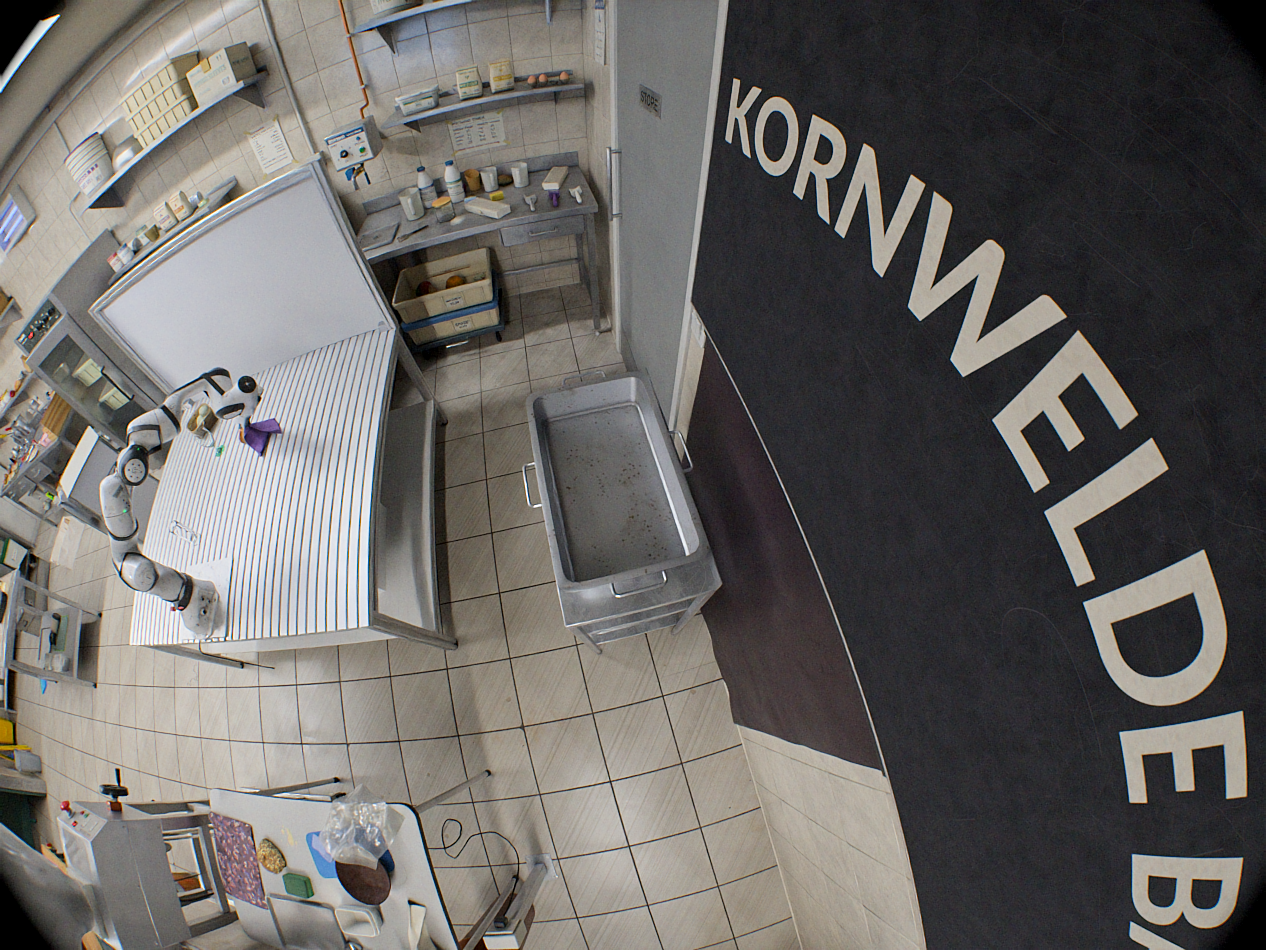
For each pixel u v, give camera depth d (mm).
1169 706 109
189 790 1029
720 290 808
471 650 1628
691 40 565
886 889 493
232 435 1289
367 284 1322
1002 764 277
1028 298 218
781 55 357
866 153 322
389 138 1513
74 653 990
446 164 1605
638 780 1396
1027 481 260
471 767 1386
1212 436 91
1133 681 147
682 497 914
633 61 888
